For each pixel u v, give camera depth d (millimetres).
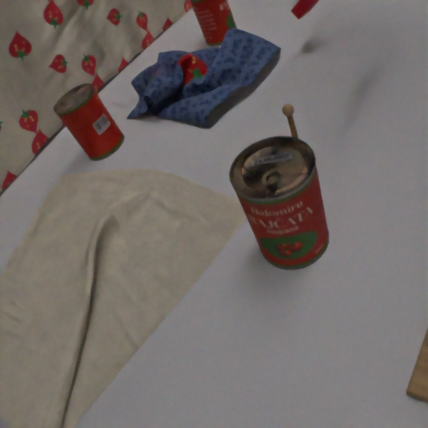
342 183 414
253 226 342
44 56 699
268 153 329
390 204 373
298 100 540
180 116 602
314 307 336
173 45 847
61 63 732
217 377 326
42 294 472
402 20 588
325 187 419
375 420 257
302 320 332
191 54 640
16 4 623
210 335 356
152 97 597
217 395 316
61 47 726
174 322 379
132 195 510
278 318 342
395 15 606
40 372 379
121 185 560
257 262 390
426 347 268
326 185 421
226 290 382
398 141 422
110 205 496
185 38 849
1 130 670
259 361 322
